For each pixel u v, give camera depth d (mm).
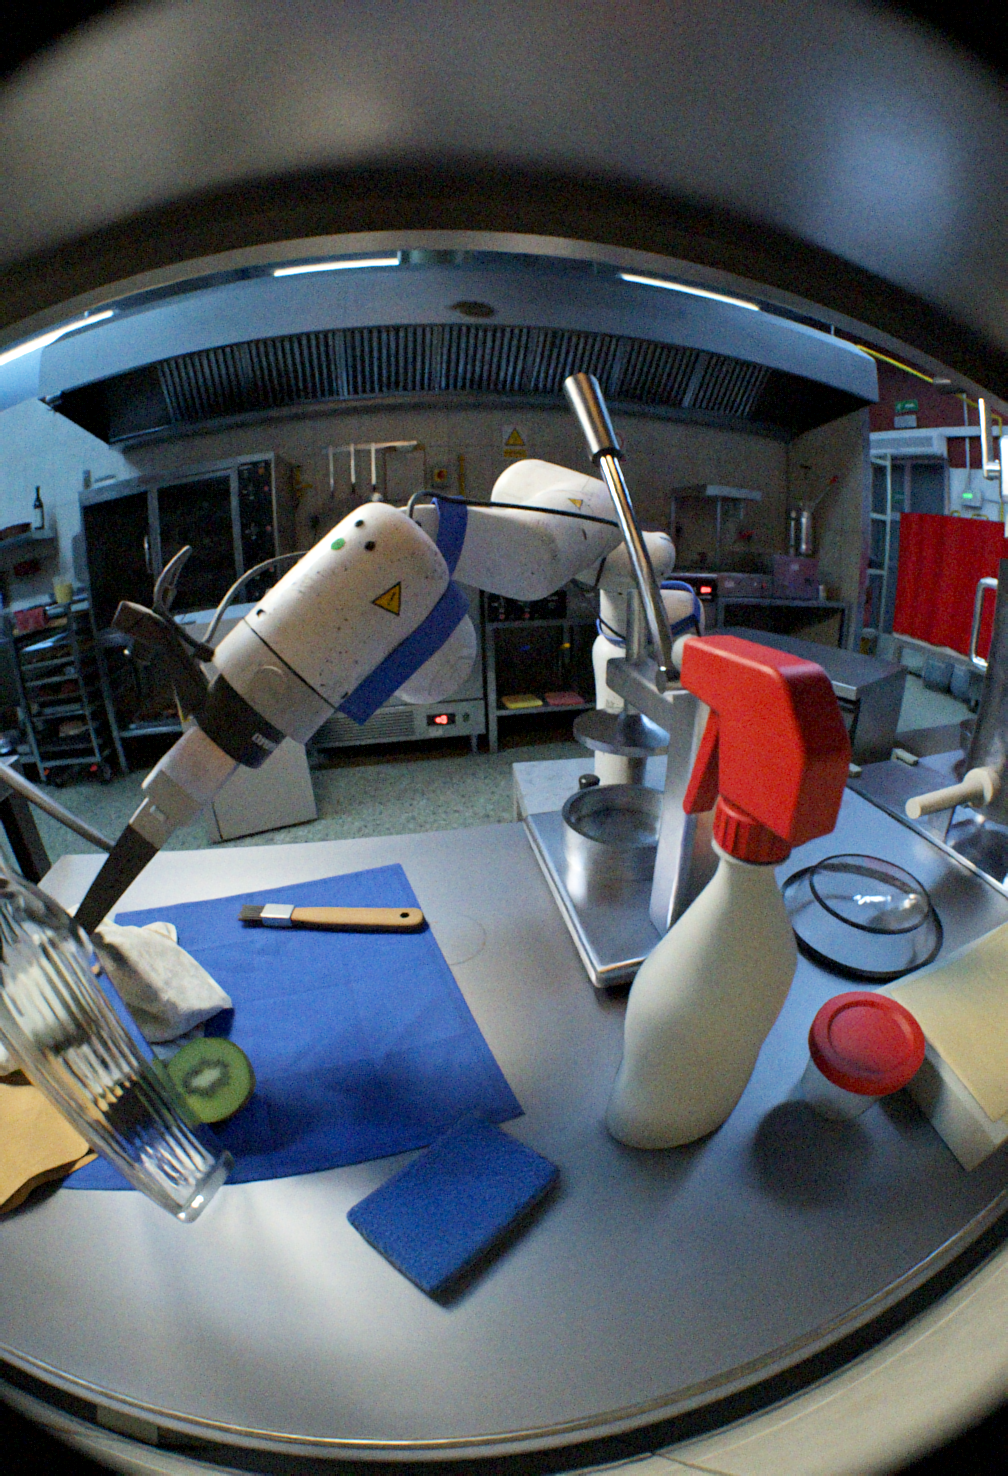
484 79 82
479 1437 76
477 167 138
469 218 169
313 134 101
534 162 135
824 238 157
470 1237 184
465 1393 108
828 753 154
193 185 111
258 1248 172
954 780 621
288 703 266
